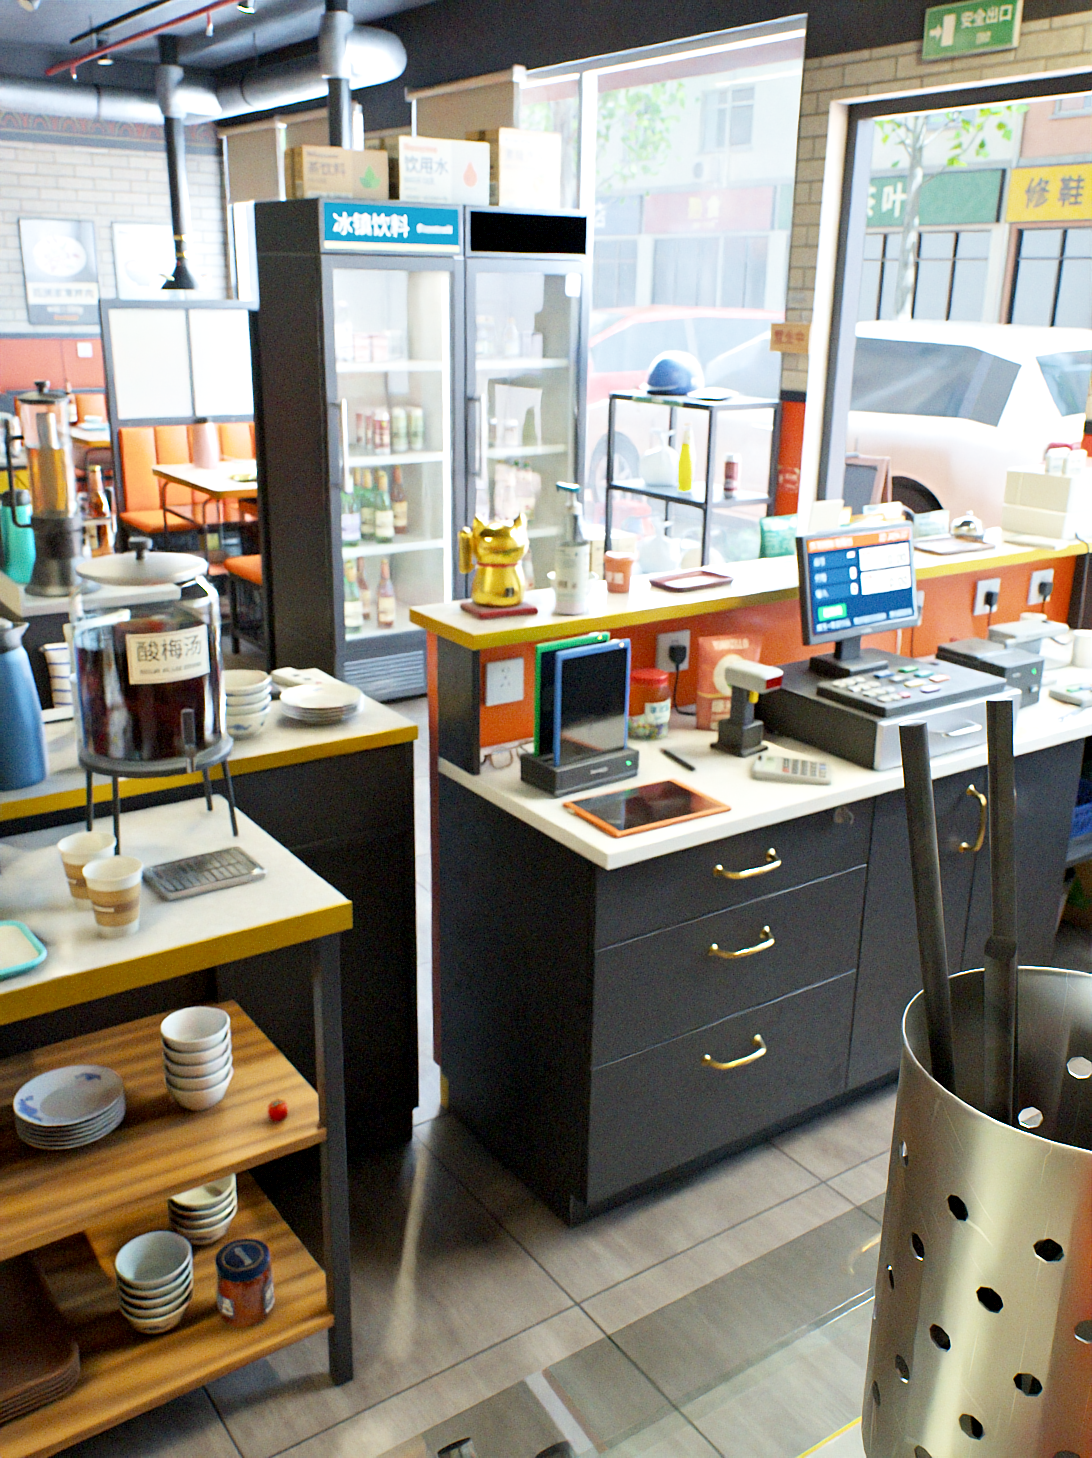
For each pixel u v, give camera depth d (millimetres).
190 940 1752
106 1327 2060
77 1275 2166
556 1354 2205
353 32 6246
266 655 5881
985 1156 357
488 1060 2629
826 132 4845
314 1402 2105
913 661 2929
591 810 2314
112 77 8757
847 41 4702
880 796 2572
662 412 9022
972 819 2765
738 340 11863
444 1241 2457
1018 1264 358
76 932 1769
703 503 5158
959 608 3381
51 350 8991
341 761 2396
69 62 7696
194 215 9281
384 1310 2292
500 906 2485
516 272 5291
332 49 6231
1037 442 6840
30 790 2115
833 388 5136
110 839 1849
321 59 6279
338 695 2521
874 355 7670
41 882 1913
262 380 5429
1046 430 6837
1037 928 3023
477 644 2390
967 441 7079
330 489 5084
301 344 5075
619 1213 2539
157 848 2032
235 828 2063
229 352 7420
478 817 2498
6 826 2084
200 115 8398
